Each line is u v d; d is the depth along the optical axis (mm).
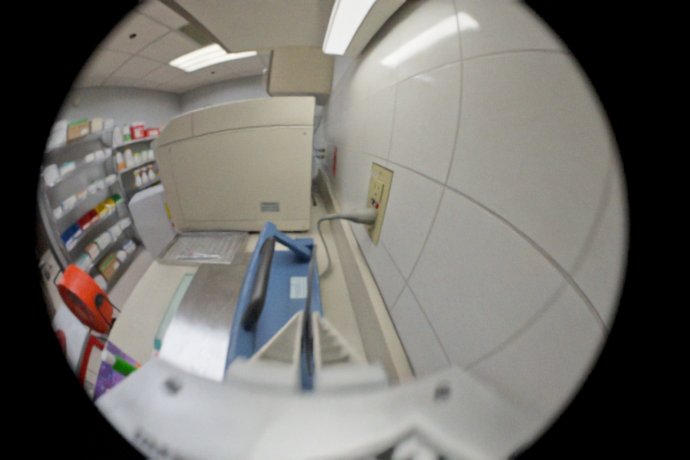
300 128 372
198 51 770
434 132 111
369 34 145
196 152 342
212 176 389
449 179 104
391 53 136
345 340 251
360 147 302
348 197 404
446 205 110
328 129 729
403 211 173
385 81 171
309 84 611
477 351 62
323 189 797
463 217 93
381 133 210
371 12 88
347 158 402
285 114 346
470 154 80
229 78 1914
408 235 164
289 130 370
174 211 410
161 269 307
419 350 123
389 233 206
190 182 380
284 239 314
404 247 171
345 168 426
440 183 114
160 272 298
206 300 227
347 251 356
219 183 404
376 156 234
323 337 79
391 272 198
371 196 262
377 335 190
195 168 364
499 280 61
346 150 409
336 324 279
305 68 560
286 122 358
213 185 403
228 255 410
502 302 56
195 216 437
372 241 263
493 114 53
